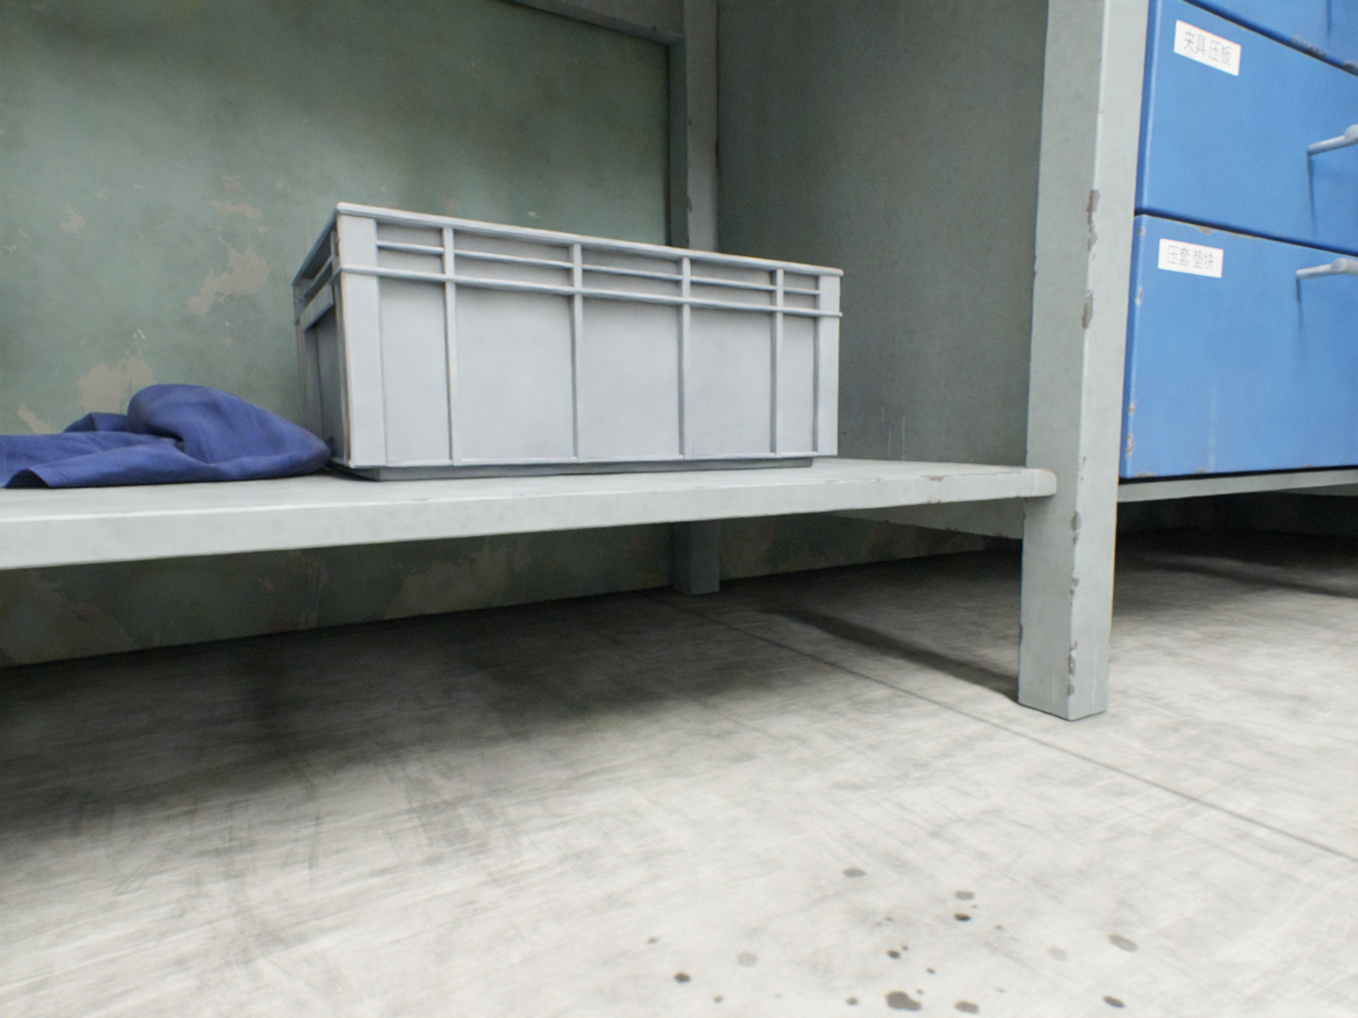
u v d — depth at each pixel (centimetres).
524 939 37.5
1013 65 71.7
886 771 55.4
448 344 53.3
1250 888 41.8
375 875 43.0
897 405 85.4
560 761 57.3
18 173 80.2
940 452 80.8
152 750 60.5
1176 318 67.4
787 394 69.1
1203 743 60.7
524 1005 33.3
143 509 34.6
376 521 38.3
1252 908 40.1
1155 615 101.9
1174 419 68.5
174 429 56.0
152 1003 34.0
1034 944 37.1
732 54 107.4
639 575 118.6
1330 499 175.5
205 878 43.1
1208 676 76.9
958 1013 32.8
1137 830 47.6
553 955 36.3
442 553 103.6
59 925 39.5
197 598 90.4
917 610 104.8
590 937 37.6
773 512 50.3
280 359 92.5
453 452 54.0
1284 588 119.0
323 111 92.8
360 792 52.8
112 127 83.4
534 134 105.3
